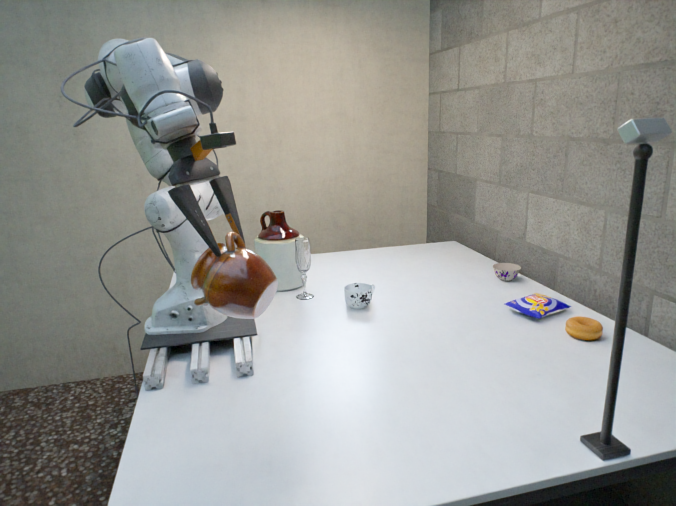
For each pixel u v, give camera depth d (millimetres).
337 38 2474
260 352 1294
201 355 1202
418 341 1331
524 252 1930
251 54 2393
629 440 905
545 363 1193
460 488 801
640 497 1461
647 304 1376
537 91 1761
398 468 852
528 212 1880
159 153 1264
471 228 2331
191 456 897
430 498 782
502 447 897
